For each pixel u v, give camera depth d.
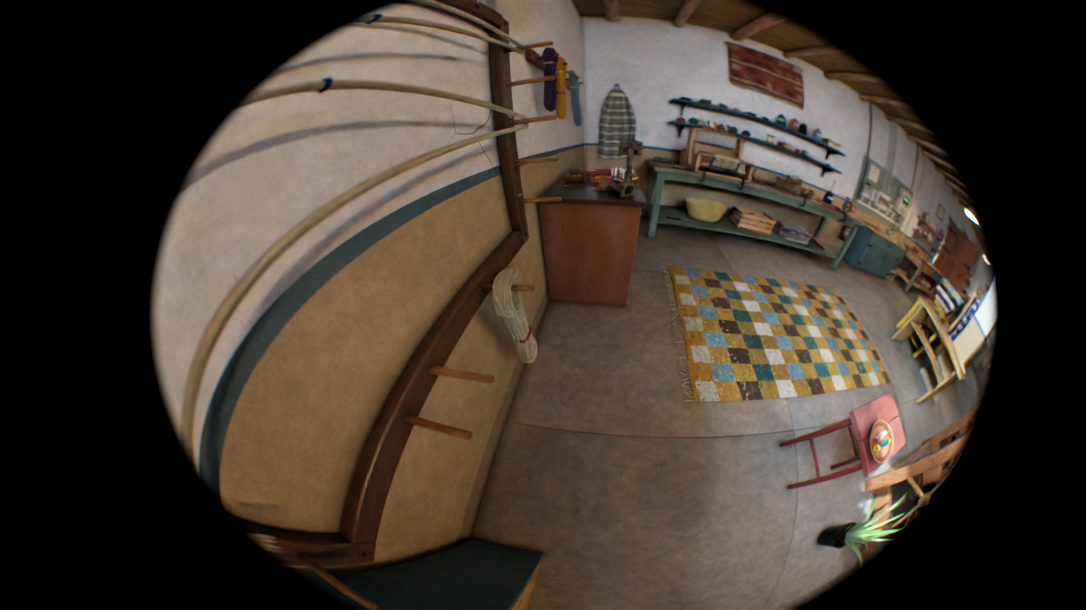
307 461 0.154
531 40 0.382
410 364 0.396
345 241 0.242
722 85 1.110
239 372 0.096
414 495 0.355
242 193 0.064
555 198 0.714
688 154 1.644
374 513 0.199
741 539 0.444
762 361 1.111
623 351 1.223
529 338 0.765
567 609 0.247
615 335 1.304
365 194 0.247
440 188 0.411
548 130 0.931
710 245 2.099
